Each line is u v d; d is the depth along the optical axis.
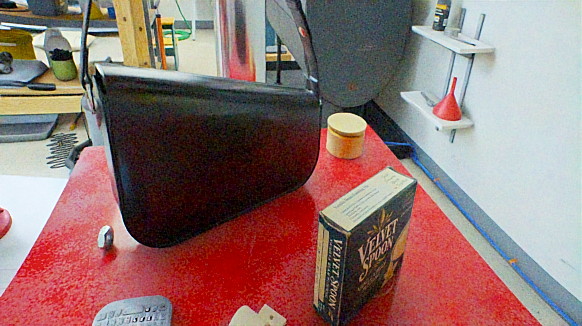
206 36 4.728
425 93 2.121
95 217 0.411
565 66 1.381
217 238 0.392
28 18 2.644
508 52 1.604
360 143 0.540
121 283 0.339
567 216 1.408
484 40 1.733
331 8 1.968
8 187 0.700
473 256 0.389
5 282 0.527
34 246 0.373
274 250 0.381
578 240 1.383
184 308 0.320
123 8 2.217
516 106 1.580
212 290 0.337
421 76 2.253
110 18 2.809
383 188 0.315
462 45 1.665
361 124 0.545
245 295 0.334
